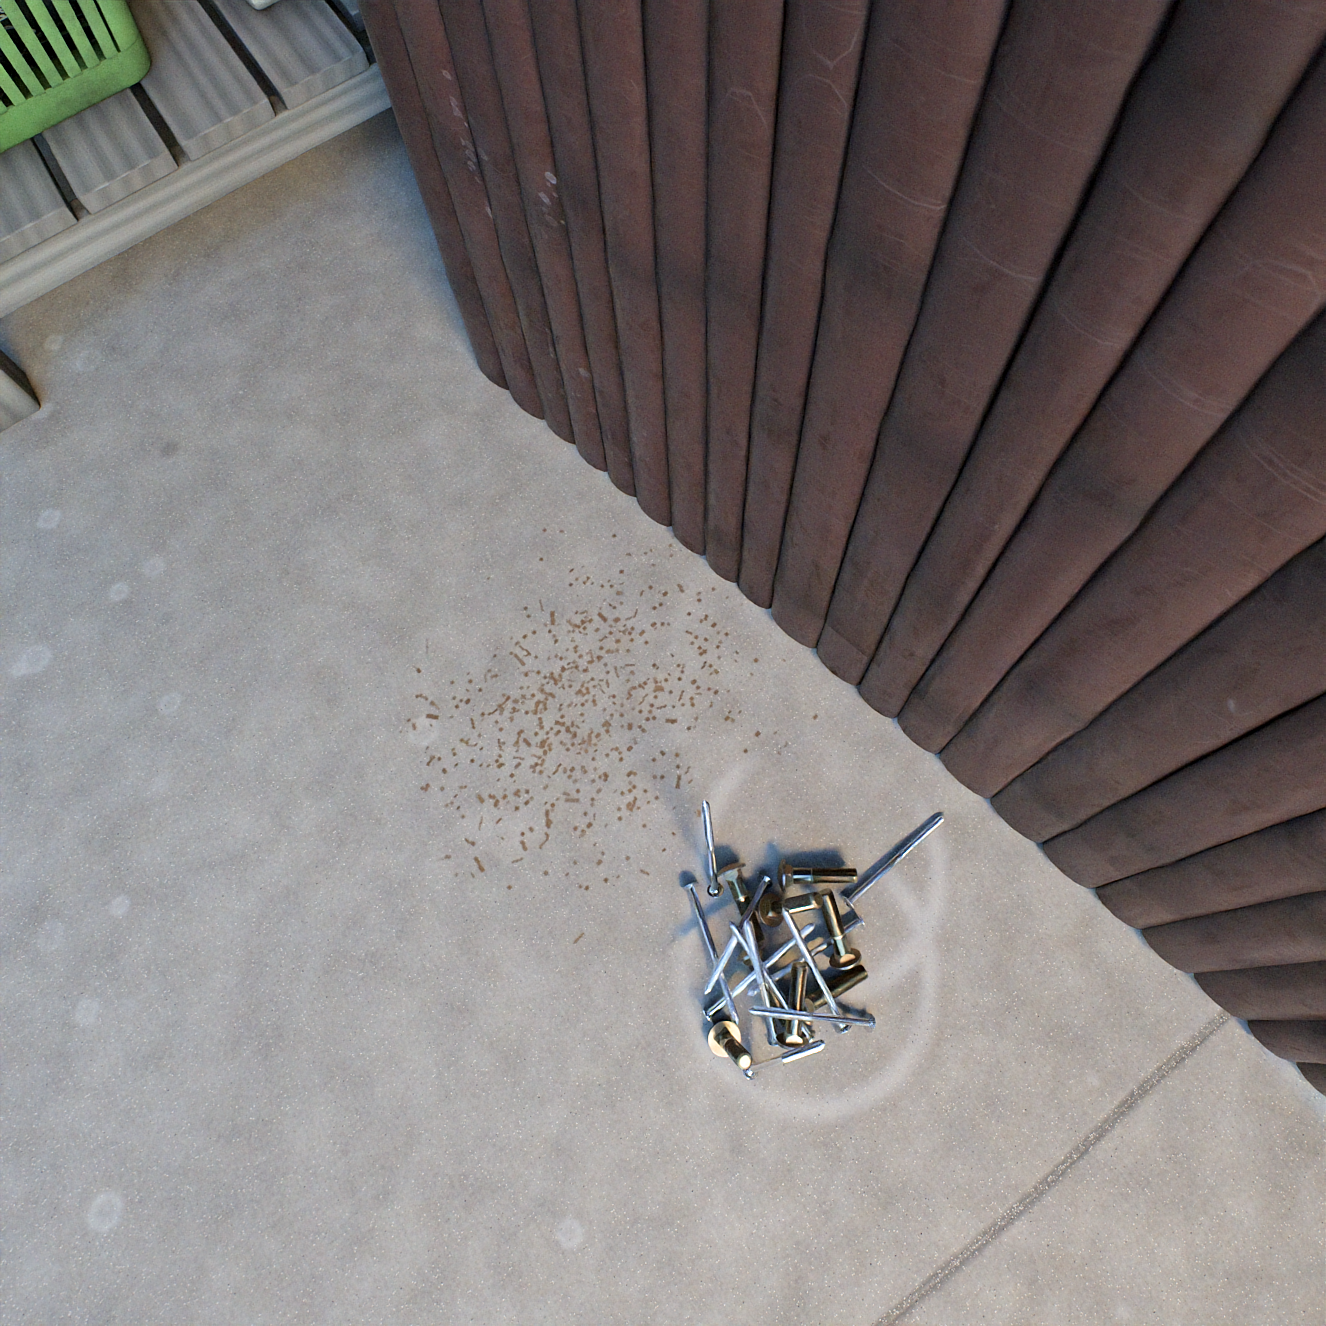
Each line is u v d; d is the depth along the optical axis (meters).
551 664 0.729
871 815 0.675
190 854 0.690
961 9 0.264
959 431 0.400
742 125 0.362
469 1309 0.579
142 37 0.791
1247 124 0.231
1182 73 0.232
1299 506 0.297
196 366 0.850
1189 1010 0.618
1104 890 0.624
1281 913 0.476
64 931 0.675
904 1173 0.593
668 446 0.641
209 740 0.721
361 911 0.669
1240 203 0.248
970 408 0.385
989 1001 0.627
